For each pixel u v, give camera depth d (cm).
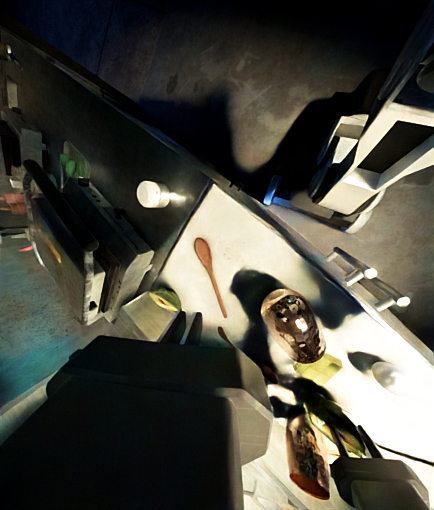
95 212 39.1
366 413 25.9
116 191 45.1
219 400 5.3
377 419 25.2
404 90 61.4
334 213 73.4
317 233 96.3
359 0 59.0
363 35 62.1
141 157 37.0
